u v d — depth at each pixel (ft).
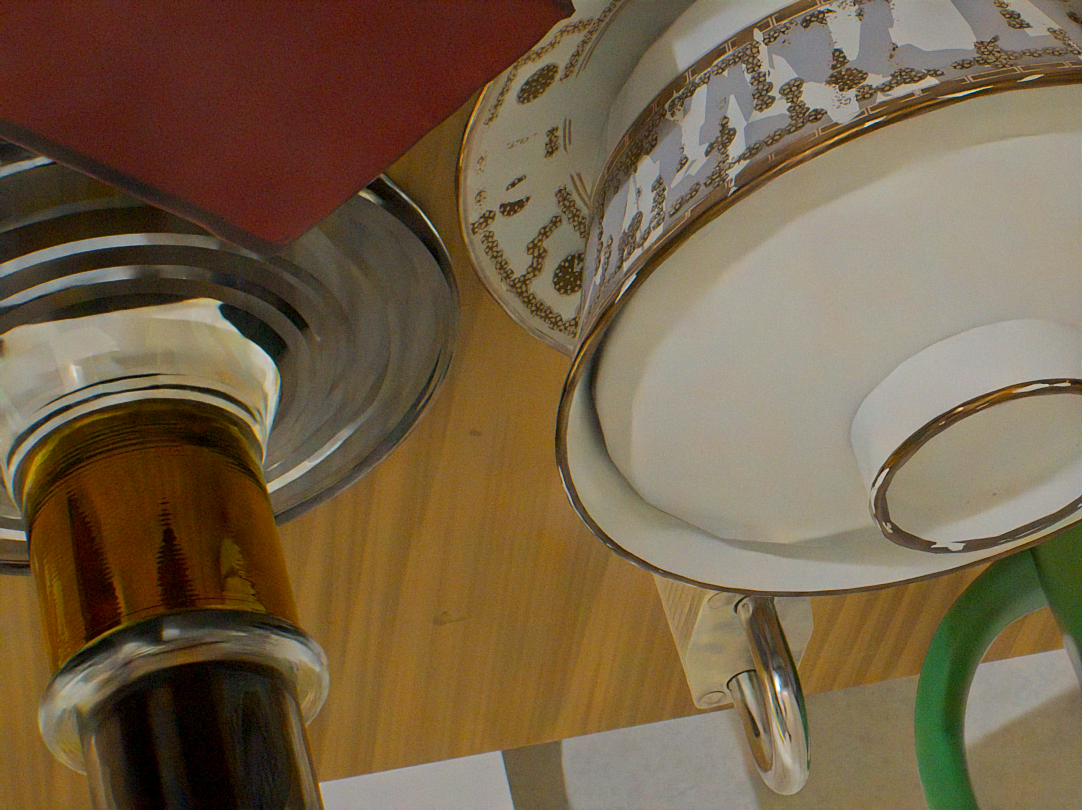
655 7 1.201
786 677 1.466
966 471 1.180
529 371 1.452
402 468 1.486
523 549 1.592
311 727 1.677
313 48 0.970
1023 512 1.195
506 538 1.577
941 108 1.052
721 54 1.110
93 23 0.926
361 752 1.722
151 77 0.955
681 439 1.151
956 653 1.660
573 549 1.610
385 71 0.991
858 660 1.842
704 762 4.361
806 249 1.071
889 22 1.083
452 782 4.018
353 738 1.704
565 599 1.653
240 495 1.237
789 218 1.062
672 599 1.534
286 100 0.987
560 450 1.127
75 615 1.187
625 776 4.313
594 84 1.214
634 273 1.053
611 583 1.655
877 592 1.774
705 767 4.356
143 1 0.925
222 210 1.024
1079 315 1.137
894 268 1.084
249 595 1.200
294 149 1.008
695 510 1.215
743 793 4.342
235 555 1.210
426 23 0.978
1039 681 4.603
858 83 1.050
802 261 1.075
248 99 0.980
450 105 1.018
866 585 1.309
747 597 1.491
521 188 1.223
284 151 1.007
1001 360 1.106
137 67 0.949
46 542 1.216
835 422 1.145
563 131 1.222
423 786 4.003
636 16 1.194
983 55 1.052
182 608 1.177
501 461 1.512
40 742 1.589
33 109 0.950
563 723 1.778
